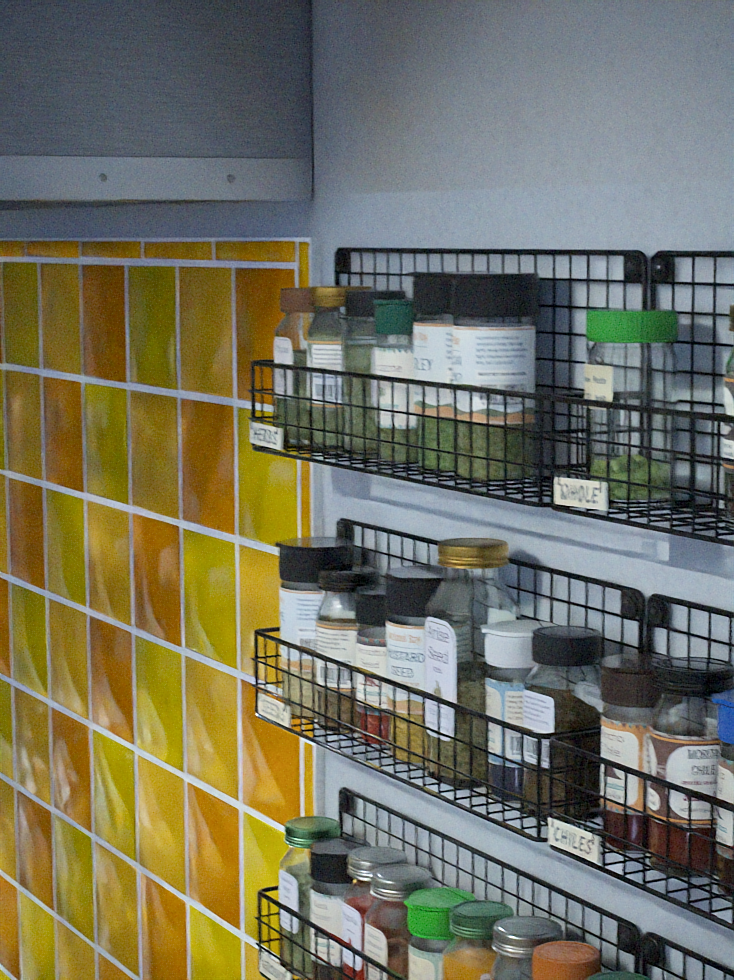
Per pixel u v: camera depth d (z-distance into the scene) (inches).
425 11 55.57
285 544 59.12
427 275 51.55
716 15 45.06
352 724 55.46
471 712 50.02
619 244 48.69
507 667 50.01
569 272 50.21
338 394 56.80
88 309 76.82
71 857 82.15
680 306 46.84
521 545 53.18
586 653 48.37
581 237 50.01
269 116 60.69
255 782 66.93
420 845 58.71
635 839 46.20
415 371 52.34
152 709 73.97
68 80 57.63
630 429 43.81
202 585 69.53
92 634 78.59
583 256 49.99
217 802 69.62
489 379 49.59
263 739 66.21
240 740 67.86
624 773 44.74
